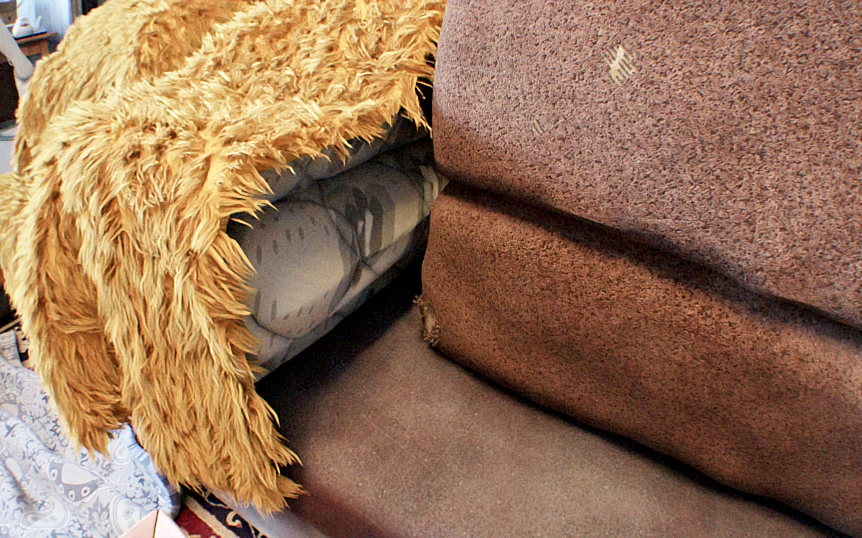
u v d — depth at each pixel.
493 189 0.374
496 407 0.464
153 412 0.375
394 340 0.544
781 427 0.280
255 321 0.342
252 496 0.403
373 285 0.595
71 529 0.570
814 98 0.208
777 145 0.229
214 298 0.276
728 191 0.252
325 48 0.426
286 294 0.359
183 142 0.274
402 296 0.622
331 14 0.435
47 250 0.379
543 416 0.455
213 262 0.269
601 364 0.362
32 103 0.775
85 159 0.309
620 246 0.329
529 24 0.301
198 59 0.463
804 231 0.230
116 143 0.299
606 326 0.340
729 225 0.257
